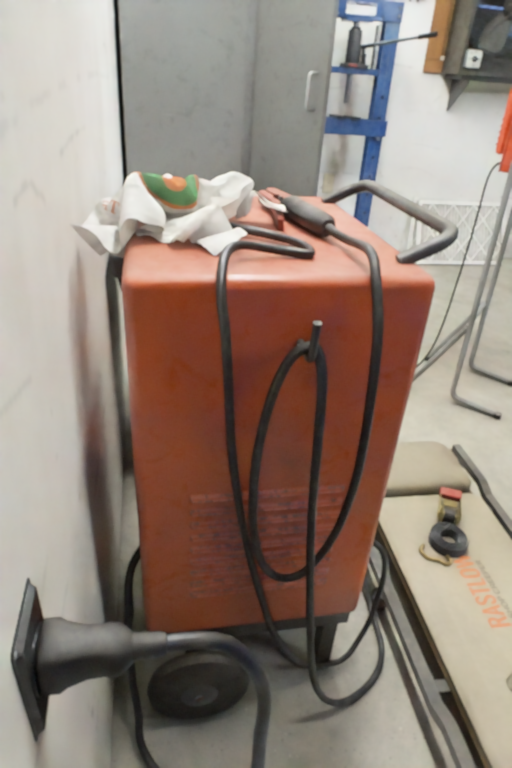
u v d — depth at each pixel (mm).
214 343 625
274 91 1958
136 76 1960
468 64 2816
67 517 597
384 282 625
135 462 702
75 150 777
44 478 486
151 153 2103
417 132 3197
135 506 1432
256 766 521
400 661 1092
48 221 551
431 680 971
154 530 762
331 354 660
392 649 1115
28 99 474
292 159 1983
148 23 1882
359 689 1022
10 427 380
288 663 1075
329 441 732
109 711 922
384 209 3409
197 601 857
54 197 591
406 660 1095
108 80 1518
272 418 695
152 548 779
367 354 669
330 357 662
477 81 3103
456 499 1316
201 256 648
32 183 481
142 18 1871
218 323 613
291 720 979
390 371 689
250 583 857
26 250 449
